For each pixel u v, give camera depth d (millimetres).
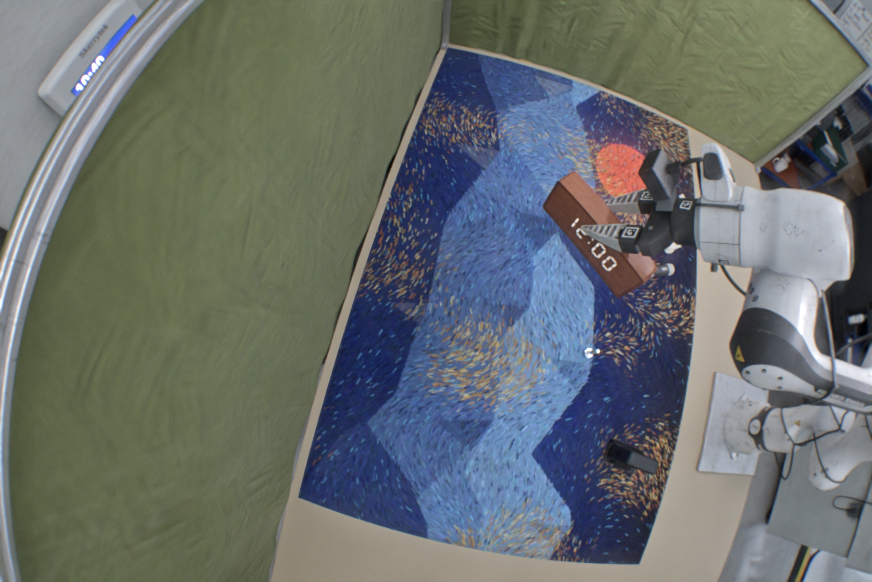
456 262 816
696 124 912
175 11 140
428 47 857
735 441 660
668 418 729
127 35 123
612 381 753
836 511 756
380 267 814
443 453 723
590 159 884
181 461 305
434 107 919
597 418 735
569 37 826
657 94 887
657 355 765
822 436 376
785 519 1108
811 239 184
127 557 209
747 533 1298
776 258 224
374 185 789
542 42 878
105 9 184
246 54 250
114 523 197
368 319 787
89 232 160
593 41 802
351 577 656
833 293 1540
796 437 468
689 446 712
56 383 147
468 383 756
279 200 407
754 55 553
